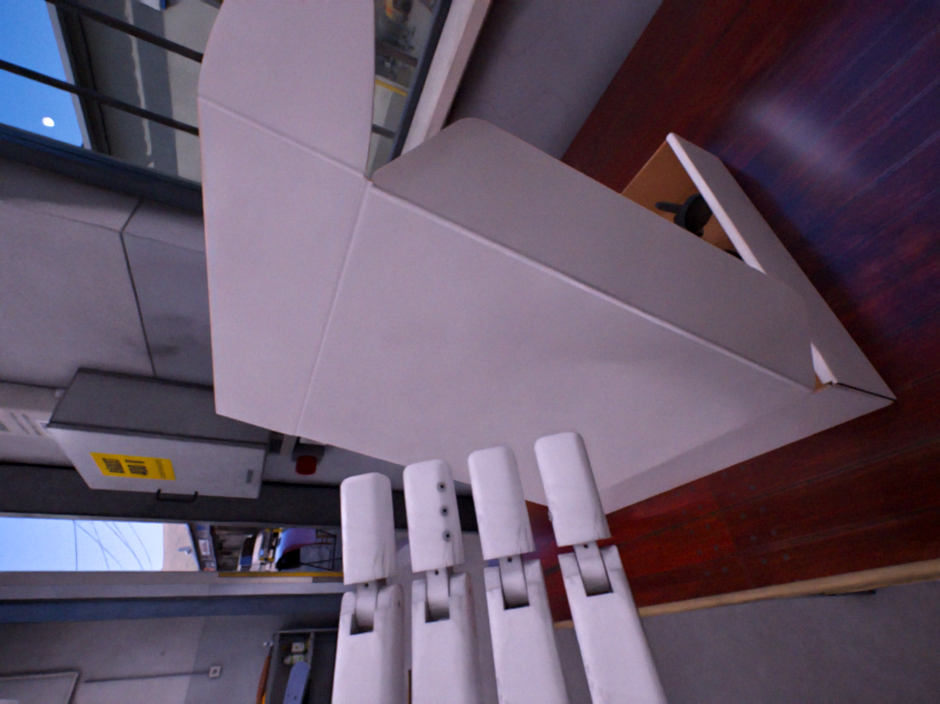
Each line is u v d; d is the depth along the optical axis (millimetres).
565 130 638
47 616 3546
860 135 281
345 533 118
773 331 215
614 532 409
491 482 115
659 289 194
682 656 1192
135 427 1002
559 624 456
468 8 481
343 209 164
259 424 321
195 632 4256
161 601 3899
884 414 243
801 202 307
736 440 273
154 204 791
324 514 1737
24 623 3810
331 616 4814
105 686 3802
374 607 110
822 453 266
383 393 267
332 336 227
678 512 350
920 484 224
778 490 285
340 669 101
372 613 109
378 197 159
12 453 1371
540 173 179
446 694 92
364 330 220
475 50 546
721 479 322
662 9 493
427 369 242
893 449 236
